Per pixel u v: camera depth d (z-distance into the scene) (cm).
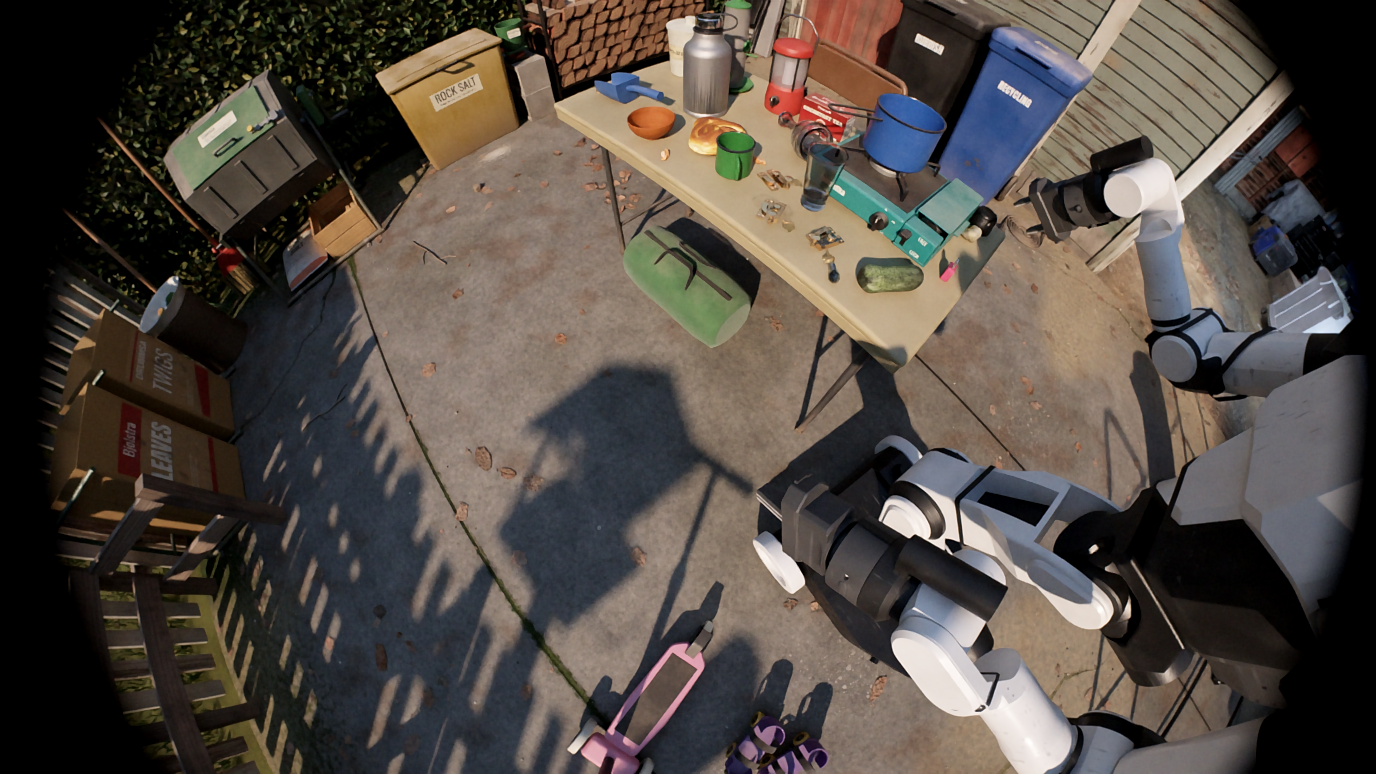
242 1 72.6
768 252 73.4
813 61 111.8
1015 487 54.7
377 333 144.8
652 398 137.4
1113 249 161.5
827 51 105.6
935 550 28.9
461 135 181.7
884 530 35.1
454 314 149.0
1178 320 35.5
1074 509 47.0
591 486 124.8
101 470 48.4
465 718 92.4
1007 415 139.7
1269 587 12.1
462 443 128.1
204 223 128.1
